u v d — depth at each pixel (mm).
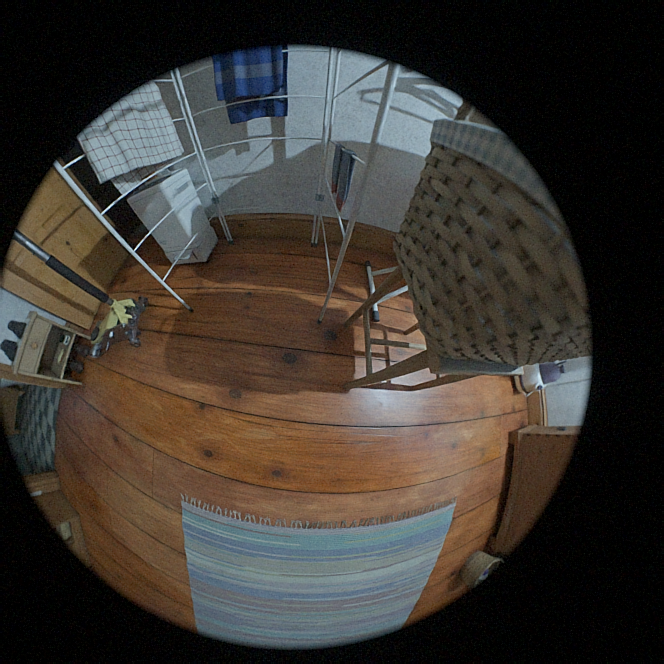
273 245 828
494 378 552
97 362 601
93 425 477
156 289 754
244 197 613
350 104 180
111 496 354
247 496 441
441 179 78
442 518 337
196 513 395
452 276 103
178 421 527
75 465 362
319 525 397
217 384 580
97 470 391
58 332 467
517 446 335
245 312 680
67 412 473
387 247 765
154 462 459
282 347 630
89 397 528
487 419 481
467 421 494
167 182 335
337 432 522
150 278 789
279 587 263
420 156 276
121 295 762
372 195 519
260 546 356
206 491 438
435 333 145
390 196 494
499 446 414
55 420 432
